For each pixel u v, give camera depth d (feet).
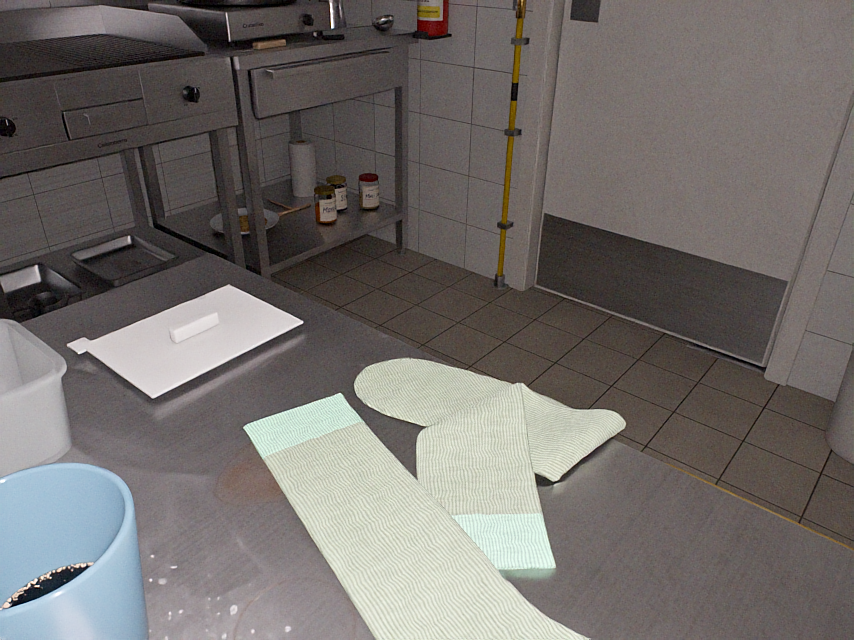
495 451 1.484
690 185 6.854
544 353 7.324
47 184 7.755
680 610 1.169
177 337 1.836
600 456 1.513
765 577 1.231
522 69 7.427
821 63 5.729
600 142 7.305
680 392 6.730
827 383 6.601
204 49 6.501
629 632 1.130
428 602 1.162
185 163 9.046
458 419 1.532
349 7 8.676
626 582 1.218
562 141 7.596
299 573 1.225
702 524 1.341
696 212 6.921
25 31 6.940
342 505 1.357
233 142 9.523
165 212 9.059
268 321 1.958
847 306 6.214
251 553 1.263
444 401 1.662
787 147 6.146
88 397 1.676
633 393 6.705
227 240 7.286
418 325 7.809
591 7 6.801
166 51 6.411
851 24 5.492
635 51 6.693
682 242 7.142
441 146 8.581
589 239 7.854
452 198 8.796
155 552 1.262
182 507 1.361
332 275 8.914
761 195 6.450
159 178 8.824
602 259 7.845
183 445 1.525
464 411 1.551
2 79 5.251
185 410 1.637
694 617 1.157
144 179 8.477
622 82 6.897
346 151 9.749
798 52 5.806
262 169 10.079
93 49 6.487
